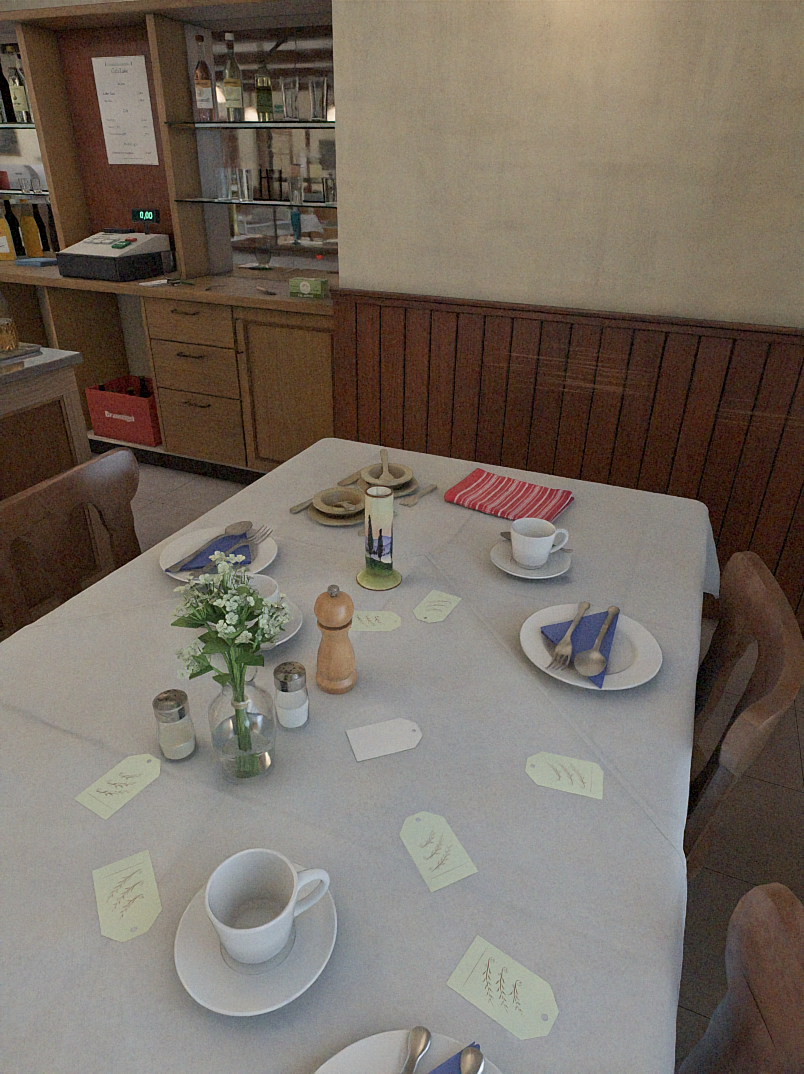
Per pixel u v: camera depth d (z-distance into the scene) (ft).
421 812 2.455
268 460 10.303
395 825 2.405
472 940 2.052
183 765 2.629
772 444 6.825
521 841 2.358
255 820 2.413
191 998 1.895
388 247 7.546
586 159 6.446
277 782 2.564
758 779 5.800
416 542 4.243
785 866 5.072
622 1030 1.844
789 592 7.393
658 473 7.395
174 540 4.062
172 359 10.218
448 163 6.935
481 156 6.788
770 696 2.726
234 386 9.985
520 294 7.210
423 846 2.332
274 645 3.143
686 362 6.811
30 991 1.903
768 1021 1.892
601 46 6.031
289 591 3.719
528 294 7.178
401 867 2.260
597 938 2.065
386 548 3.688
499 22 6.250
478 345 7.563
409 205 7.264
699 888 4.903
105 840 2.331
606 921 2.112
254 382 9.816
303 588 3.748
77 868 2.237
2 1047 1.781
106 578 3.809
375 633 3.398
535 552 3.824
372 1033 1.826
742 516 7.242
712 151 6.043
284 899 2.037
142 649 3.251
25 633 3.345
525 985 1.940
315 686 3.044
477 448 8.107
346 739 2.765
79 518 6.821
